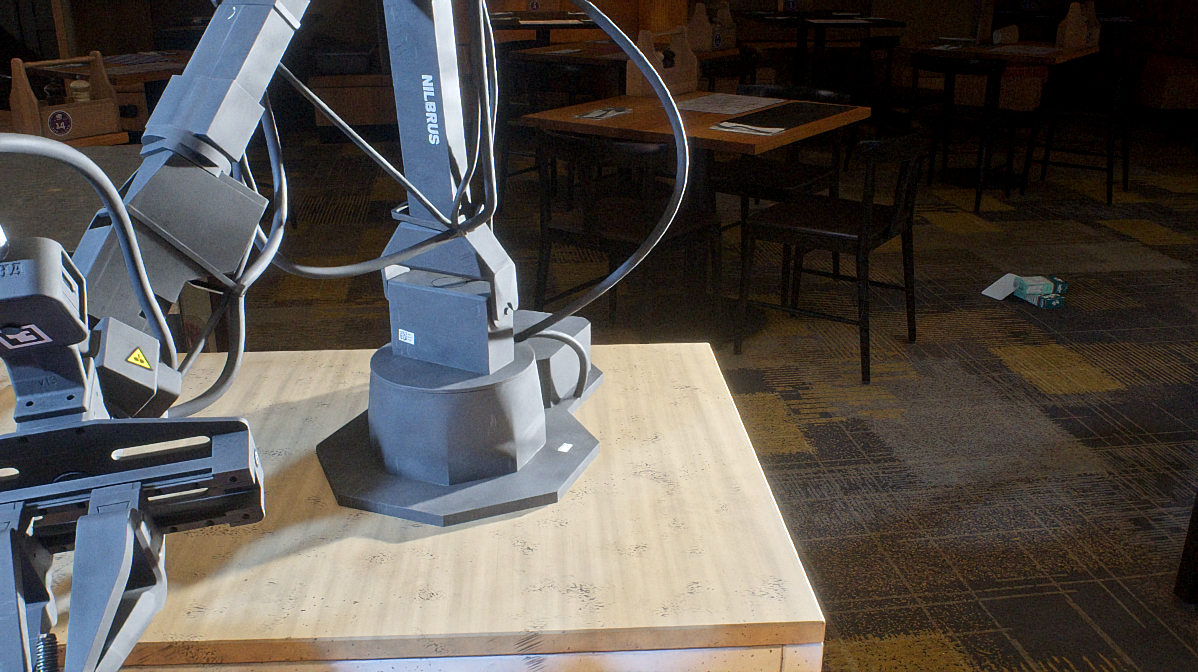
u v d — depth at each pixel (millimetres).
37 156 2343
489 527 730
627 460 824
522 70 4878
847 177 6068
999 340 3628
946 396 3187
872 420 3029
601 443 851
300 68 6780
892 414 3067
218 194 545
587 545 709
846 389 3236
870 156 3054
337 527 730
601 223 3254
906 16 8380
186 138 532
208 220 541
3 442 423
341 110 6959
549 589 661
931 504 2581
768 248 4688
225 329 2560
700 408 914
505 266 754
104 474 448
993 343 3602
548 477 779
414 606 644
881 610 2174
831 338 3644
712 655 635
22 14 8256
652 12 8210
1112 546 2399
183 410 531
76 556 397
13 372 428
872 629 2114
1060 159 6595
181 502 453
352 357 1023
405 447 769
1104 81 8447
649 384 963
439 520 730
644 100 3778
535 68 4833
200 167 539
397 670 626
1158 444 2883
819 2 9006
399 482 771
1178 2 8153
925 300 4025
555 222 3287
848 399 3166
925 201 5527
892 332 3700
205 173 540
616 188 5662
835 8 9044
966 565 2329
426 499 748
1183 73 7704
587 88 8552
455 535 720
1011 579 2277
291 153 6724
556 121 3376
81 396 434
